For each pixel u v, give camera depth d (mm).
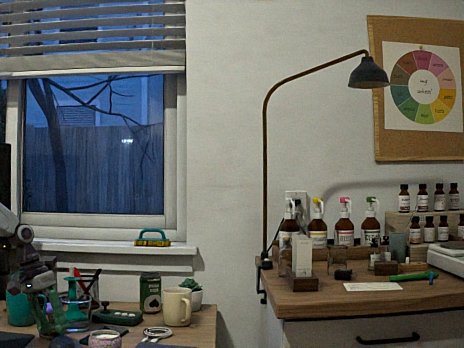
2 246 1415
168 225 1735
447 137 1504
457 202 1401
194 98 1611
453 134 1502
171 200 1740
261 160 1577
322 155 1558
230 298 1560
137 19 1686
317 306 922
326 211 1546
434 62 1522
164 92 1769
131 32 1691
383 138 1528
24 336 1160
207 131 1600
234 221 1574
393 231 1414
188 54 1622
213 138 1597
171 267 1573
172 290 1376
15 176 1767
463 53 1513
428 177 1515
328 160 1555
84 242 1644
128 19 1687
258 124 1585
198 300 1453
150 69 1654
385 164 1534
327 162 1555
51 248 1588
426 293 920
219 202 1583
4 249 1416
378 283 1050
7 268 1572
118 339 1055
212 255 1575
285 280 1151
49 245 1590
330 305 919
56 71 1687
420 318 920
